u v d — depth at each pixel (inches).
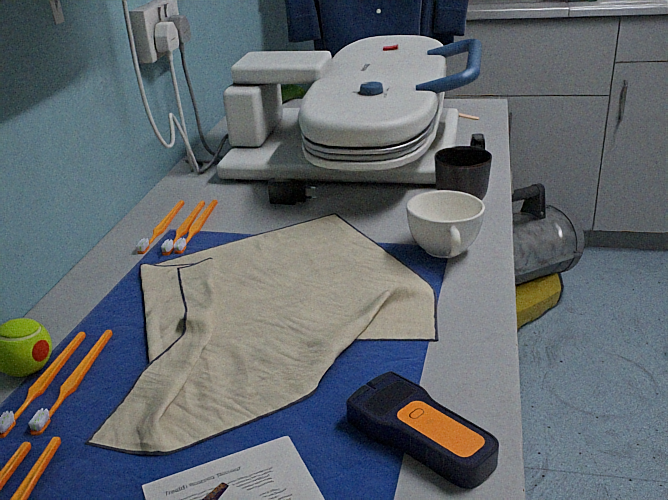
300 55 54.65
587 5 92.72
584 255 108.98
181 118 53.38
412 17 72.88
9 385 33.48
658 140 99.31
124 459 28.81
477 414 29.94
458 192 42.52
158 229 46.40
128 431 30.13
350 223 46.09
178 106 52.97
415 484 26.84
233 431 29.83
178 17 51.97
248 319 36.95
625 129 99.43
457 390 31.33
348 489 26.77
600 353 88.12
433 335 34.83
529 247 87.99
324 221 46.45
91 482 27.84
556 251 90.96
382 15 73.85
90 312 38.50
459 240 38.46
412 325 35.65
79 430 30.45
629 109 98.09
